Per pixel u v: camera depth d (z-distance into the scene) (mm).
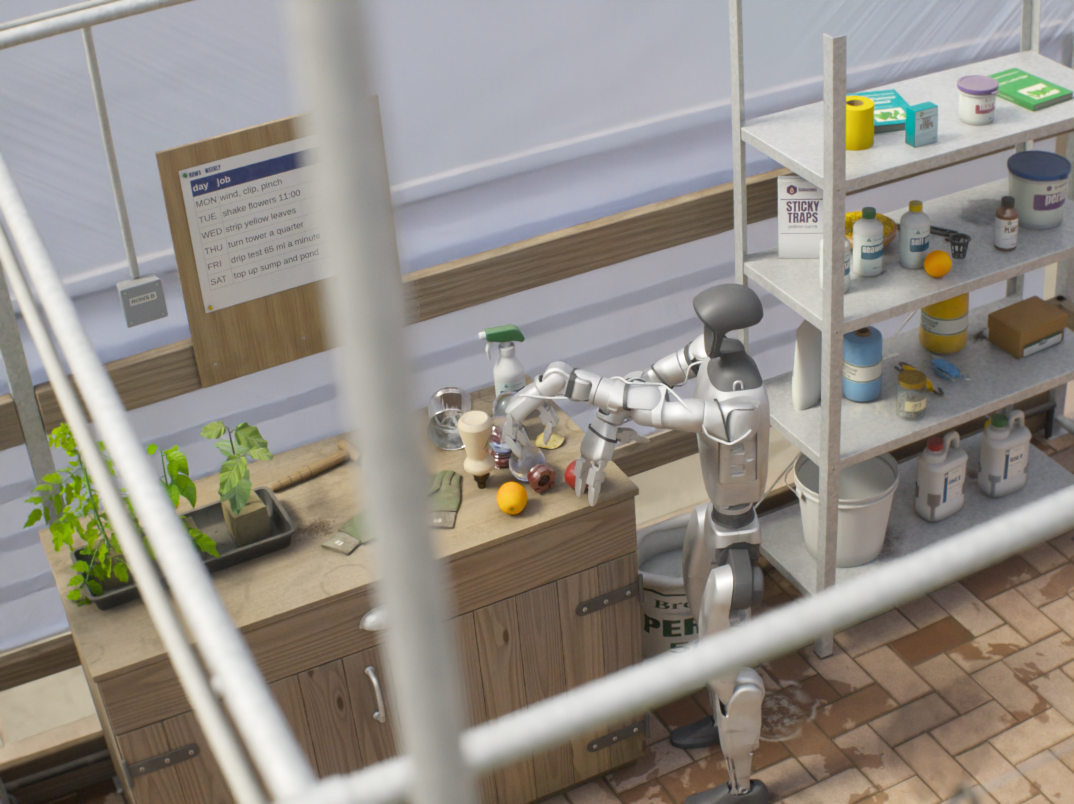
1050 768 3838
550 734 1176
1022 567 4509
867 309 3794
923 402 4042
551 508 3459
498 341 3659
